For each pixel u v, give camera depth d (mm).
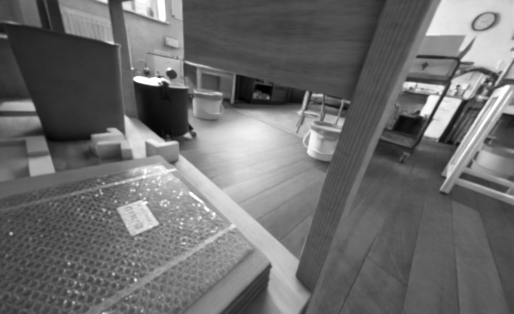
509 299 668
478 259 816
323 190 302
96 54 659
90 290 257
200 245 337
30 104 984
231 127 1878
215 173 1034
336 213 294
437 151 2522
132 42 2298
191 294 269
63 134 689
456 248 850
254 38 379
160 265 298
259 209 827
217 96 1920
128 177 477
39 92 615
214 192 574
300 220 811
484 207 1266
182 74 2544
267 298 337
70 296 249
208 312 254
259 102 3567
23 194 380
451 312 587
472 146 1199
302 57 315
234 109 2697
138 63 2403
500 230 1051
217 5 435
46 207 362
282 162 1325
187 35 542
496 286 708
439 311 582
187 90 1255
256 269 316
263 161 1284
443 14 3361
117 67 710
